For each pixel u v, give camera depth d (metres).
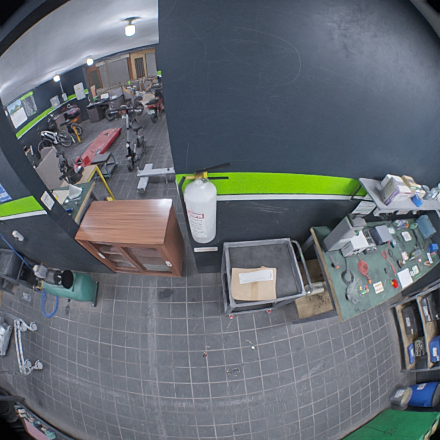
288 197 0.913
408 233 1.182
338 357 1.231
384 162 0.707
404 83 0.311
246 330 1.462
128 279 1.669
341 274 0.956
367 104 0.452
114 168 2.818
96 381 0.923
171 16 0.228
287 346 1.359
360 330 1.385
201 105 0.486
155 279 1.707
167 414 0.870
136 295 1.577
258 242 1.201
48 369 0.771
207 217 0.741
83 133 4.041
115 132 3.474
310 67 0.374
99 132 3.939
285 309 1.593
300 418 0.845
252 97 0.475
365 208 1.047
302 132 0.591
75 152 3.298
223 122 0.547
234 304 0.933
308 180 0.815
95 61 3.185
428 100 0.313
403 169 0.743
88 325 1.279
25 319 1.017
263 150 0.658
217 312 1.558
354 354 1.219
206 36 0.299
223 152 0.652
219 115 0.523
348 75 0.371
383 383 0.875
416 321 1.036
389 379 0.880
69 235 0.993
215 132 0.577
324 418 0.791
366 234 1.116
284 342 1.385
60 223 0.895
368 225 1.226
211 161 0.683
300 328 1.466
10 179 0.461
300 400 0.985
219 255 1.443
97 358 1.088
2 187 0.463
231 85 0.438
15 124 1.848
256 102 0.491
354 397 0.877
